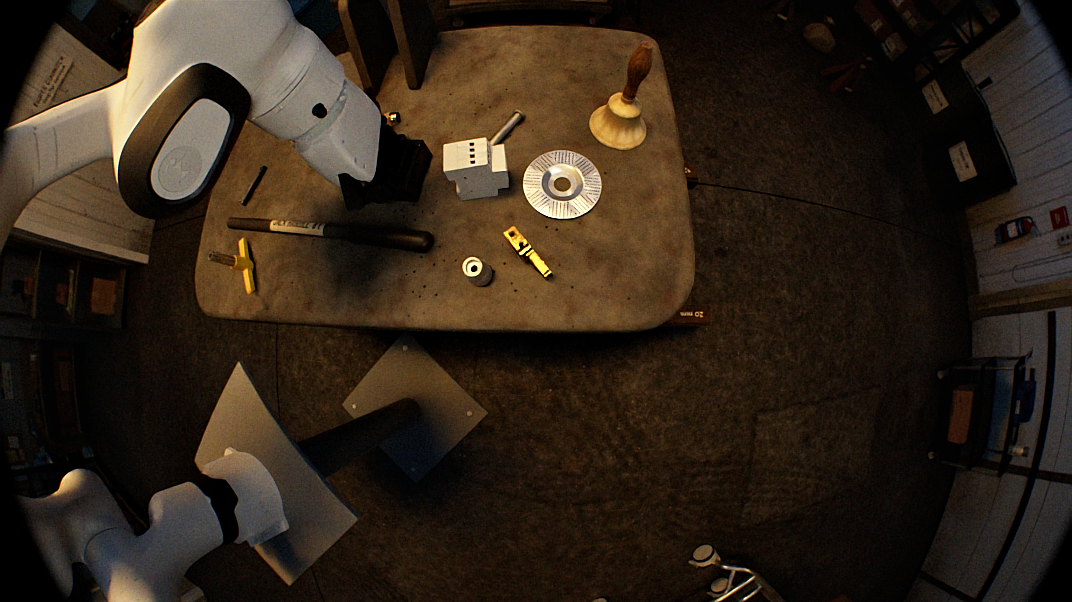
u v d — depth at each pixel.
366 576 1.060
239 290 0.386
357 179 0.297
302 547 0.358
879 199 1.314
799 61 1.417
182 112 0.080
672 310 0.394
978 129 0.669
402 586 1.062
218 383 1.143
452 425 1.149
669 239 0.402
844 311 1.231
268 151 0.413
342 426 0.701
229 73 0.101
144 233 1.134
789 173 1.302
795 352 1.207
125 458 0.994
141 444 1.041
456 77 0.427
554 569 1.095
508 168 0.409
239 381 0.389
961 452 1.058
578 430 1.166
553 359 1.194
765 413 1.177
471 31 0.440
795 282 1.241
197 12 0.051
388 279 0.391
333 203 0.402
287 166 0.409
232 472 0.313
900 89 1.494
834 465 1.146
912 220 1.313
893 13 0.970
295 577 0.347
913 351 1.215
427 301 0.389
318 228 0.375
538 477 1.144
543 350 1.197
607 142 0.409
